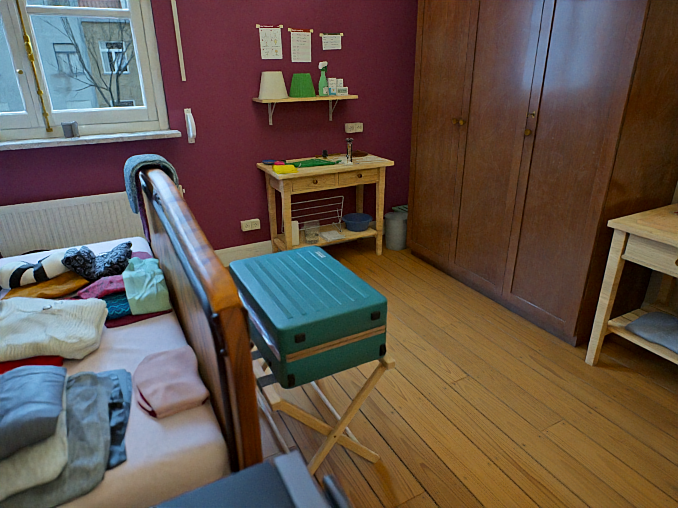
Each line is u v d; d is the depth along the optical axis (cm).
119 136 272.2
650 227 194.9
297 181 306.9
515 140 246.7
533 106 232.7
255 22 297.4
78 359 133.7
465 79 270.4
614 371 225.4
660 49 191.6
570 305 235.9
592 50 201.5
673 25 190.3
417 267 340.8
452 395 209.9
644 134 206.8
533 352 240.5
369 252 368.2
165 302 159.4
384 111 365.7
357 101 351.4
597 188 210.8
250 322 159.6
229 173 323.0
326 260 175.6
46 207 269.6
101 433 101.2
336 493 72.6
